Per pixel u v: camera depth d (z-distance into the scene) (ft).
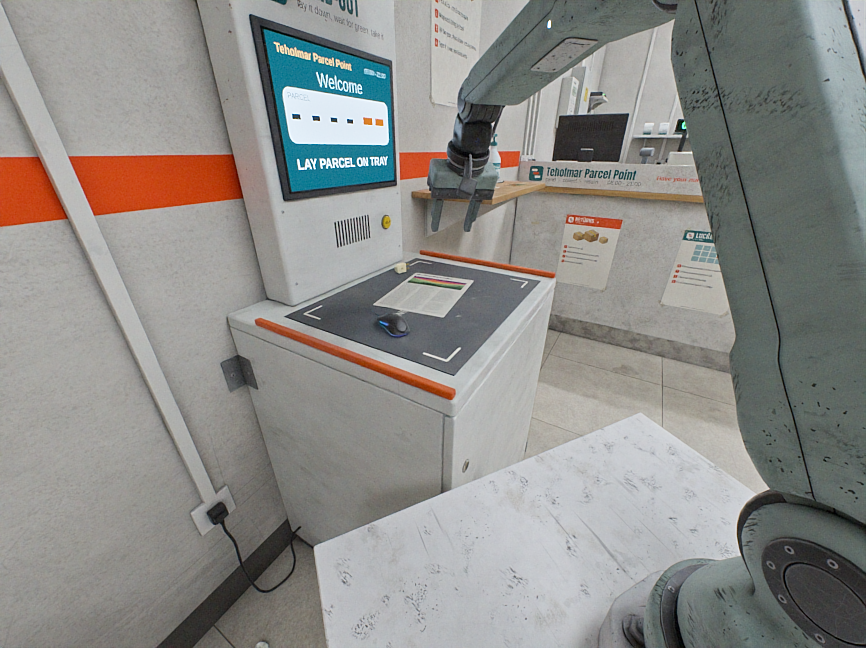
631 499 1.444
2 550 1.690
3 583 1.722
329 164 2.401
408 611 1.088
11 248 1.483
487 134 1.691
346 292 2.716
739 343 0.581
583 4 0.821
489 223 6.107
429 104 3.773
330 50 2.193
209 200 2.107
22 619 1.821
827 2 0.472
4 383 1.561
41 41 1.419
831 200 0.458
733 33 0.535
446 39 3.746
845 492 0.472
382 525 1.333
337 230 2.646
